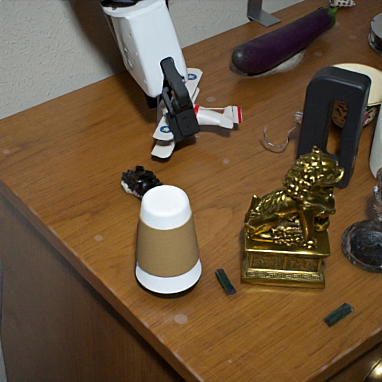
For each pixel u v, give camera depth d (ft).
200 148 3.435
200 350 2.658
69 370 3.639
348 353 2.680
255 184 3.275
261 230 2.761
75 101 3.656
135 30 2.959
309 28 3.947
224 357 2.640
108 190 3.221
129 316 2.801
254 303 2.813
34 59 3.567
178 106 3.077
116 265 2.925
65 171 3.298
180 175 3.302
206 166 3.349
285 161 3.388
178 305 2.796
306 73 3.881
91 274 2.915
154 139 3.470
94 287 2.939
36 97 3.682
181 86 3.015
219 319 2.756
